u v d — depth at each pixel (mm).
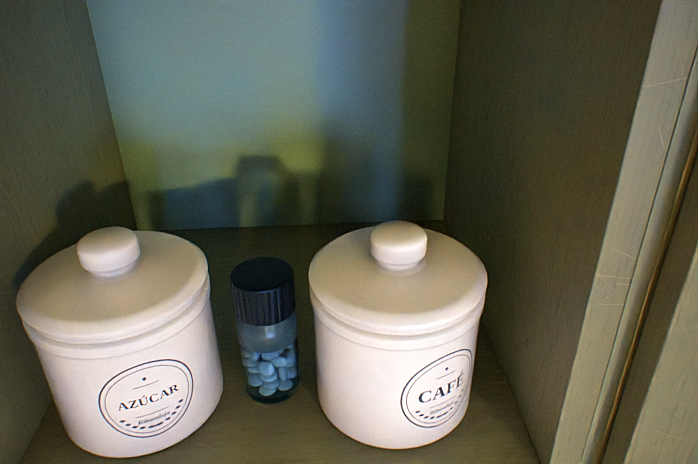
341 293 321
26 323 321
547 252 323
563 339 306
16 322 352
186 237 575
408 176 574
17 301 323
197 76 513
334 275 335
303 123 541
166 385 334
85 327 300
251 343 360
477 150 459
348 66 517
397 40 508
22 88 370
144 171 555
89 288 323
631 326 284
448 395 342
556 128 305
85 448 351
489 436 363
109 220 511
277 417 378
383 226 338
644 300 277
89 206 468
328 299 320
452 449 355
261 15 491
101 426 335
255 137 545
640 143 235
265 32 498
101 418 332
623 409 304
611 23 244
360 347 318
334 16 495
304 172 566
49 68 408
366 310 309
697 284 248
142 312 309
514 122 370
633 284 271
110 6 481
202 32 495
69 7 445
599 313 279
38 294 322
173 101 523
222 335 448
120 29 490
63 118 427
